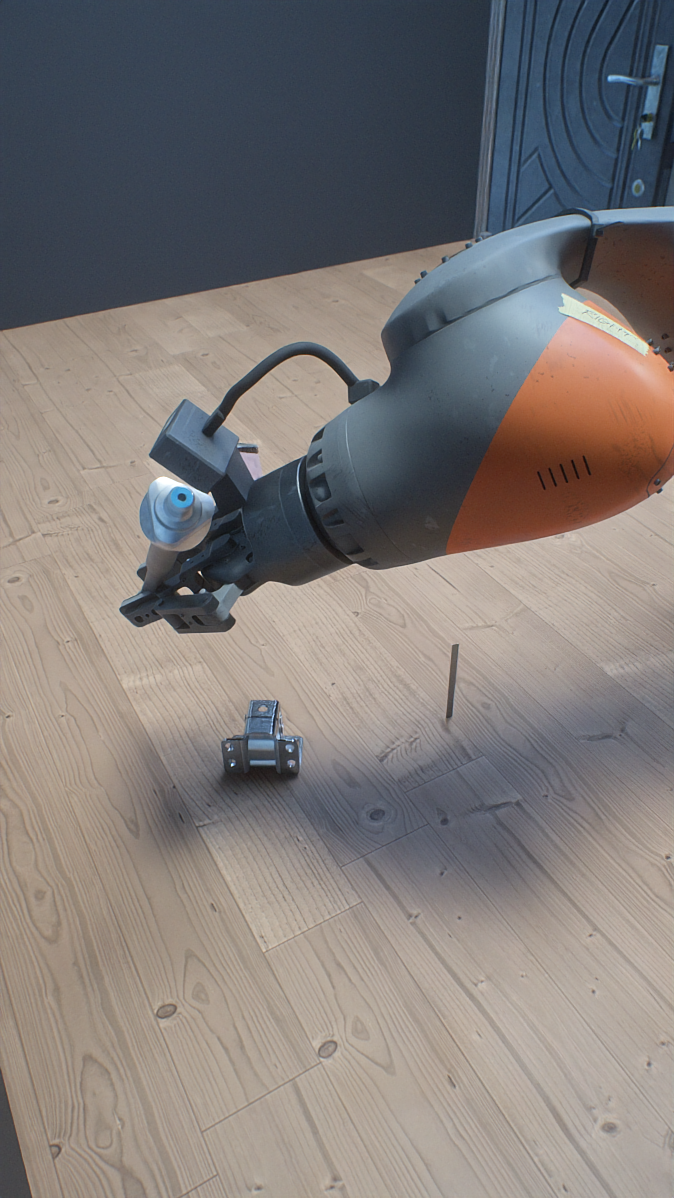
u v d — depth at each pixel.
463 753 0.725
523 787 0.696
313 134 1.581
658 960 0.579
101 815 0.681
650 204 2.634
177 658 0.825
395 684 0.792
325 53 1.514
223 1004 0.561
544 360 0.416
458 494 0.452
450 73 1.647
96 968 0.582
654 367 0.427
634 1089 0.516
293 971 0.577
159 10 1.356
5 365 1.380
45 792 0.700
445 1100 0.513
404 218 1.766
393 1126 0.502
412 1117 0.506
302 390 1.288
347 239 1.728
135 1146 0.497
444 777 0.705
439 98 1.663
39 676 0.808
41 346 1.440
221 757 0.726
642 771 0.707
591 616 0.863
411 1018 0.552
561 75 2.773
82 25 1.317
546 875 0.632
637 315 0.513
